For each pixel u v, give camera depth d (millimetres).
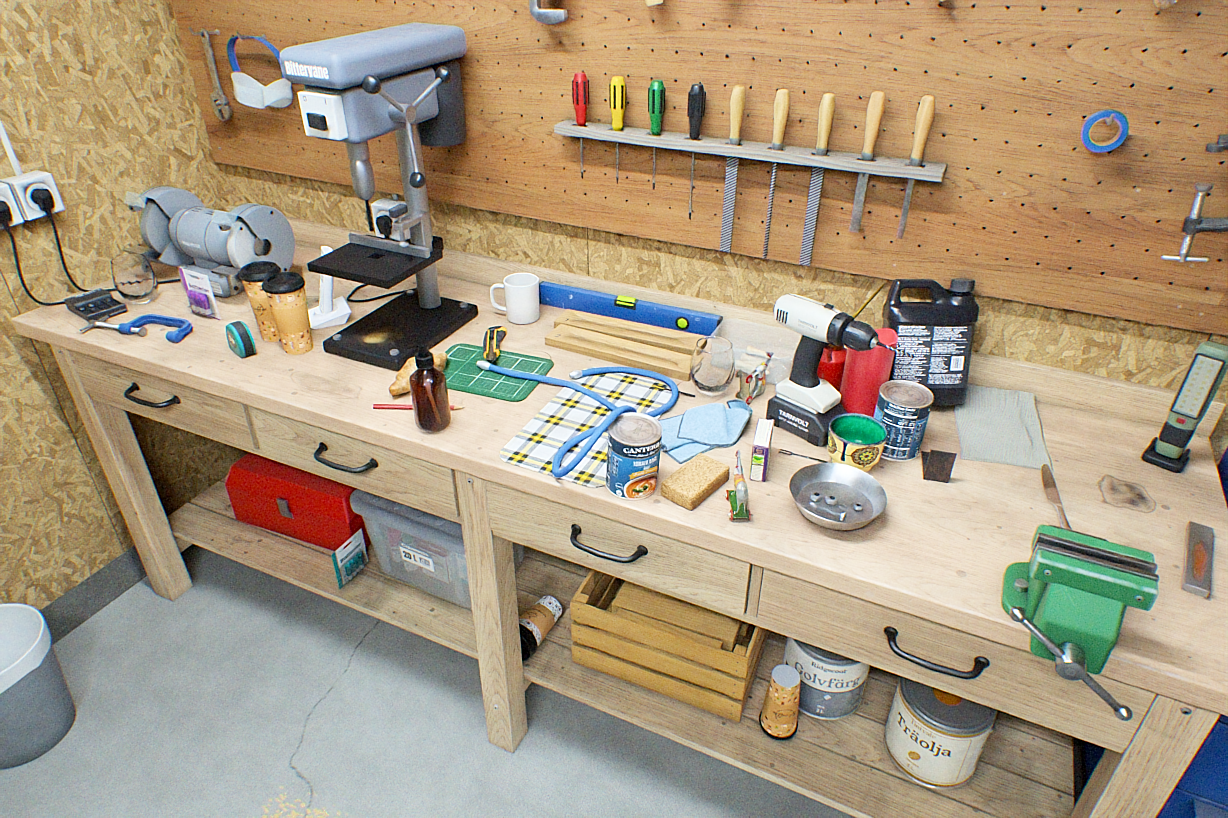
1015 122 1344
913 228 1495
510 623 1724
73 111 1923
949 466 1329
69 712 1972
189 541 2256
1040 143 1343
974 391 1581
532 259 1940
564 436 1452
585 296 1859
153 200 1946
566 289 1873
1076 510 1290
